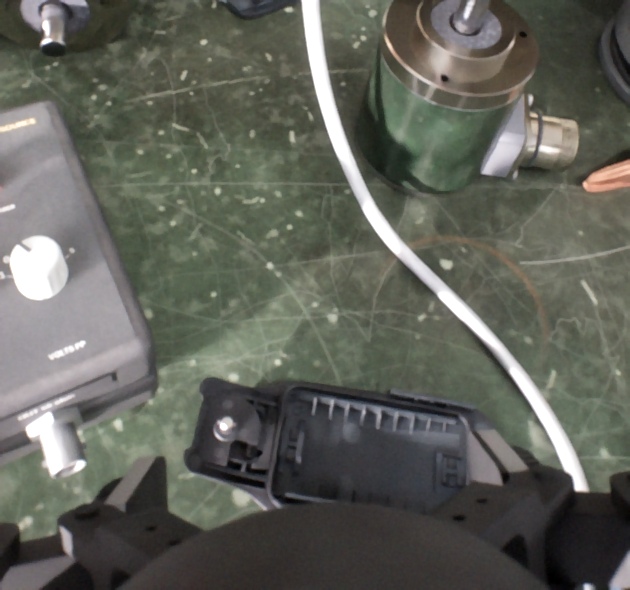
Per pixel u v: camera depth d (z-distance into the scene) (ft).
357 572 0.224
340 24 1.158
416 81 0.827
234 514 0.714
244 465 0.718
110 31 1.016
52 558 0.480
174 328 0.818
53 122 0.777
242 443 0.733
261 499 0.709
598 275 0.948
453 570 0.238
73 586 0.483
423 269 0.889
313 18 0.751
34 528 0.681
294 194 0.950
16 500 0.693
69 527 0.487
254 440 0.727
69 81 1.005
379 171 0.975
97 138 0.955
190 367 0.794
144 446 0.739
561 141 0.972
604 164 1.066
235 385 0.761
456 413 0.781
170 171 0.942
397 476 0.745
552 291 0.922
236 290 0.857
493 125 0.878
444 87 0.816
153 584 0.250
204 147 0.973
